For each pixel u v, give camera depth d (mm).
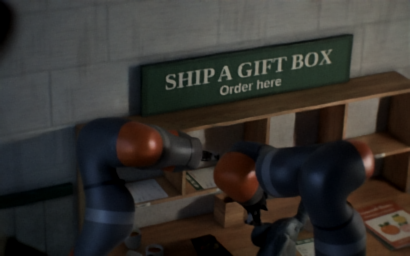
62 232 3470
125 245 3499
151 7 3277
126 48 3298
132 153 2628
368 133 3905
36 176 3347
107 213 2634
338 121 3644
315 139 3800
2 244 3384
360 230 2532
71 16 3166
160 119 3386
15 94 3192
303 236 3583
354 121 3848
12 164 3289
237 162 2761
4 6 556
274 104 3523
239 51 3472
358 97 3598
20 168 3308
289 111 3482
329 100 3567
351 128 3856
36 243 3442
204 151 3260
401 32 3782
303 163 2469
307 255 3467
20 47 3134
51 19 3141
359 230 2529
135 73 3352
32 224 3404
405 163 3859
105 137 2642
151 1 3268
